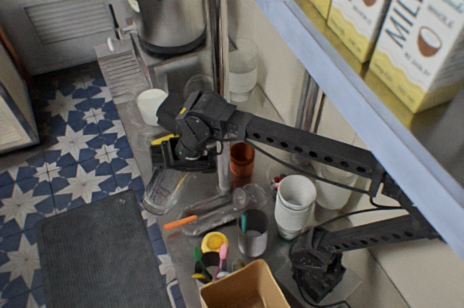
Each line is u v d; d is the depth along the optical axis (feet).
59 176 7.277
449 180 1.126
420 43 1.149
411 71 1.211
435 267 3.074
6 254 6.469
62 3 7.848
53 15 7.953
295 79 4.152
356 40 1.382
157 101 4.577
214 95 2.602
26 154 7.558
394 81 1.290
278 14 1.681
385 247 3.616
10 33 7.886
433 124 1.240
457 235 1.136
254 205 4.083
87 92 8.463
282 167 4.368
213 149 4.513
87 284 6.163
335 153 2.279
